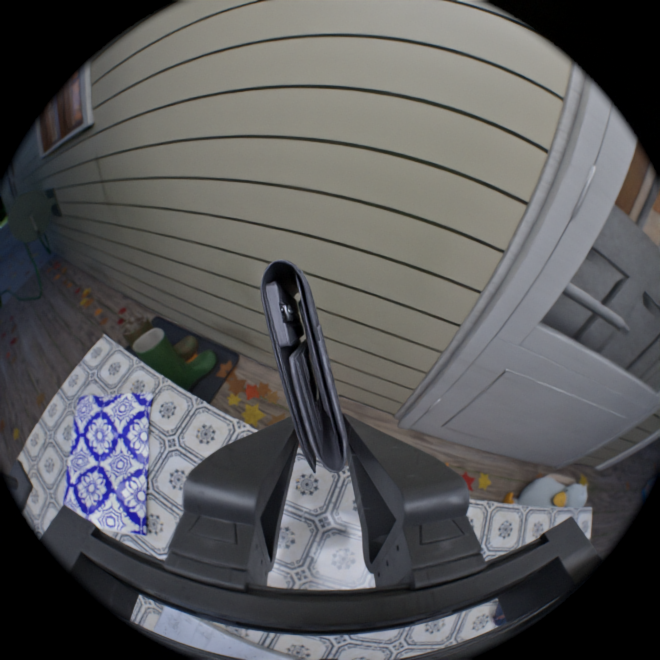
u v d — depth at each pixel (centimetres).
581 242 28.9
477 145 31.1
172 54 28.3
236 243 67.6
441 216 43.2
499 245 41.7
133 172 59.6
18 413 60.7
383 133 36.1
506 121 25.6
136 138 49.3
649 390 33.7
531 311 43.1
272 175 49.4
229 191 55.8
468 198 38.5
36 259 157.2
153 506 17.7
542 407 59.2
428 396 75.7
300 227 57.0
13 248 180.7
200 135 45.8
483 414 72.1
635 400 38.8
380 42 23.2
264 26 23.5
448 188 38.9
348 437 10.9
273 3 18.9
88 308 120.5
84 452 18.6
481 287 49.7
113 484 16.8
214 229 66.7
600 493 65.0
